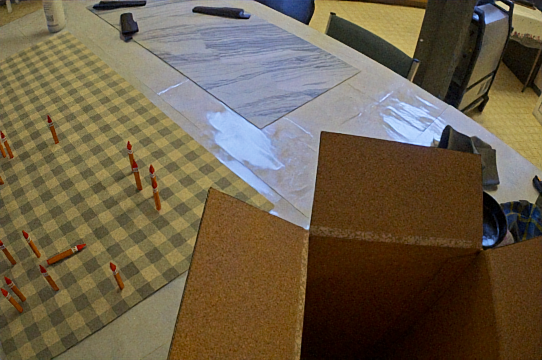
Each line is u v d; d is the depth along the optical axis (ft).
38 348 2.174
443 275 1.355
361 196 1.301
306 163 3.430
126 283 2.580
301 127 3.757
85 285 2.545
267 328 0.981
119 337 2.310
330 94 4.148
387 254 1.311
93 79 4.251
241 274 1.047
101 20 5.353
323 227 1.279
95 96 4.017
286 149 3.544
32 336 2.228
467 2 5.346
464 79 6.380
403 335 1.791
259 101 3.998
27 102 3.966
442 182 1.296
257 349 0.930
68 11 5.657
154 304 2.496
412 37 10.535
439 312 1.454
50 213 2.960
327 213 1.291
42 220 2.907
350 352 2.071
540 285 0.974
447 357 1.261
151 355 2.235
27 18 5.586
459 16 5.614
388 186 1.305
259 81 4.246
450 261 1.284
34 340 2.210
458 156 1.319
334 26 5.437
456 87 6.673
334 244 1.307
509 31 6.608
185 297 0.930
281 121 3.810
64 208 3.003
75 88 4.132
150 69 4.405
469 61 6.252
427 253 1.280
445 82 6.382
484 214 2.602
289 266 1.140
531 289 0.987
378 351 2.006
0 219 2.882
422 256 1.296
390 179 1.311
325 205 1.300
